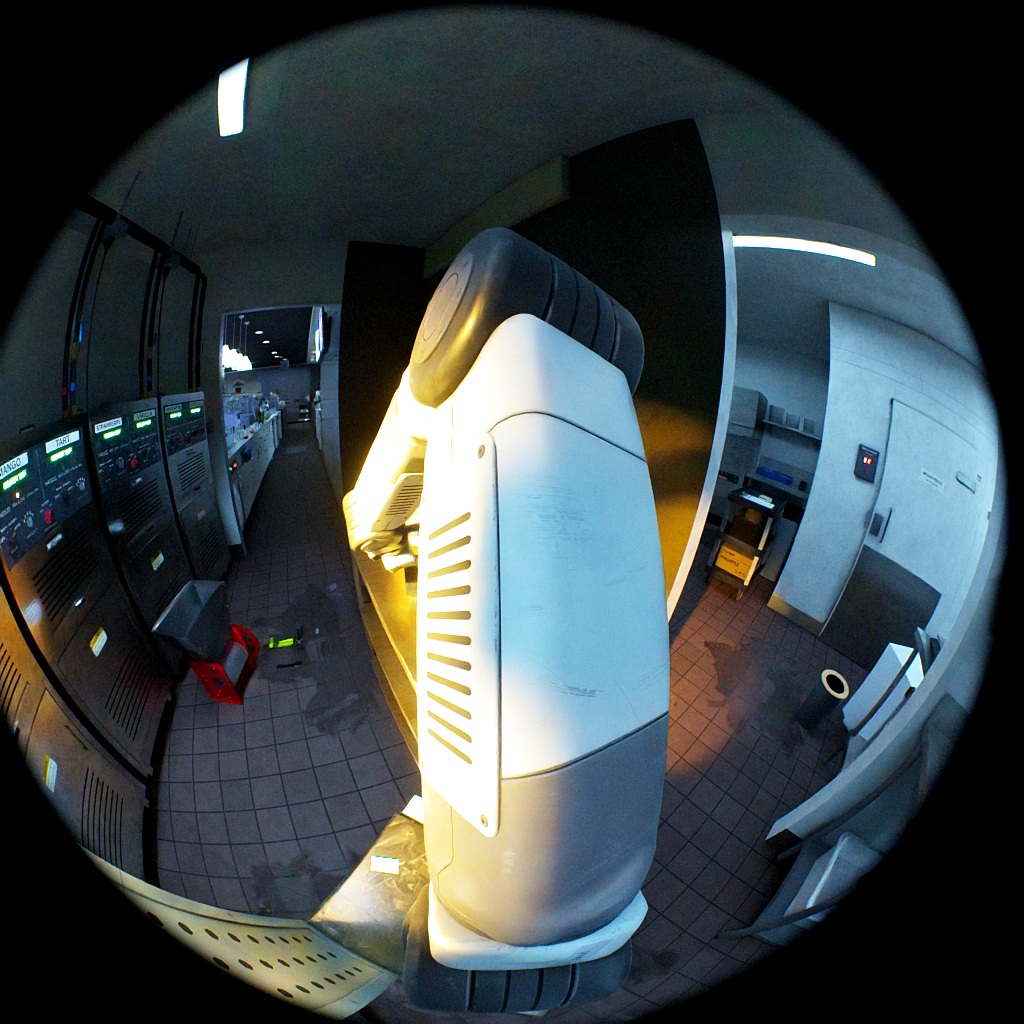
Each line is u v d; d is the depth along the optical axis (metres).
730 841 0.567
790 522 2.246
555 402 0.092
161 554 1.117
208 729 0.927
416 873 0.182
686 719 1.253
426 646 0.106
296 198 1.022
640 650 0.086
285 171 0.715
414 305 2.367
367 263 1.997
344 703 1.313
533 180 1.011
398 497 0.307
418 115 0.535
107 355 0.830
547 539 0.077
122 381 1.087
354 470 2.686
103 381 0.867
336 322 2.371
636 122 0.443
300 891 0.422
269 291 1.696
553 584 0.074
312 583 2.192
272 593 2.006
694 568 2.730
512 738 0.064
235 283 1.501
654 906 0.410
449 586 0.097
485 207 1.378
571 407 0.096
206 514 1.720
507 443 0.086
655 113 0.342
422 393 0.135
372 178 1.017
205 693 1.105
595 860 0.056
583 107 0.434
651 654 0.088
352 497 0.390
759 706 1.211
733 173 0.357
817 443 2.655
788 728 1.001
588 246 0.993
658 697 0.086
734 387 3.112
